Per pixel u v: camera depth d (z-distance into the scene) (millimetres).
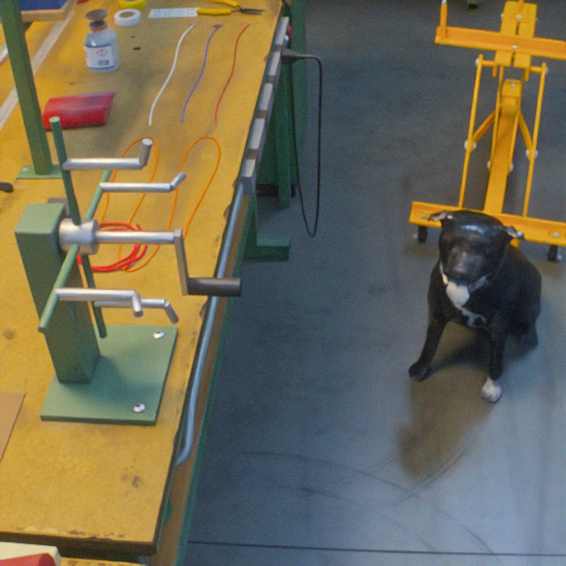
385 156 3224
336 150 3250
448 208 2785
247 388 2426
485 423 2342
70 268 1040
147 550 1073
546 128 3381
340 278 2745
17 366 1265
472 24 4037
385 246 2856
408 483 2206
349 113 3439
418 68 3711
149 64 1914
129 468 1139
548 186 3103
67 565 1034
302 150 3123
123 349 1273
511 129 3201
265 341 2553
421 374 2436
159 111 1766
